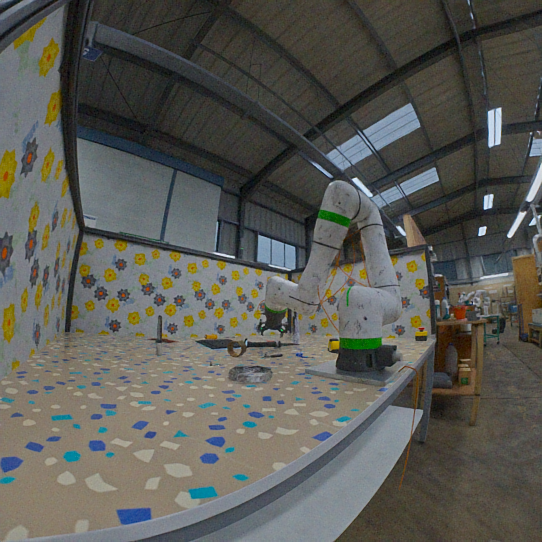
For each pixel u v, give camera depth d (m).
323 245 0.756
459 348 1.889
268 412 0.336
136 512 0.092
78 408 0.232
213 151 5.511
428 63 2.511
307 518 0.401
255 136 5.175
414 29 2.162
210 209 2.383
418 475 0.665
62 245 0.674
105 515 0.077
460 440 0.820
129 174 1.781
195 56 2.953
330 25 2.457
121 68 2.753
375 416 0.377
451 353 1.592
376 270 0.736
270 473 0.174
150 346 0.892
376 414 0.381
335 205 0.715
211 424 0.280
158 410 0.301
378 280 0.720
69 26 0.132
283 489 0.190
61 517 0.056
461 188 6.832
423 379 1.308
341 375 0.519
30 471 0.079
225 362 0.725
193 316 1.449
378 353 0.541
